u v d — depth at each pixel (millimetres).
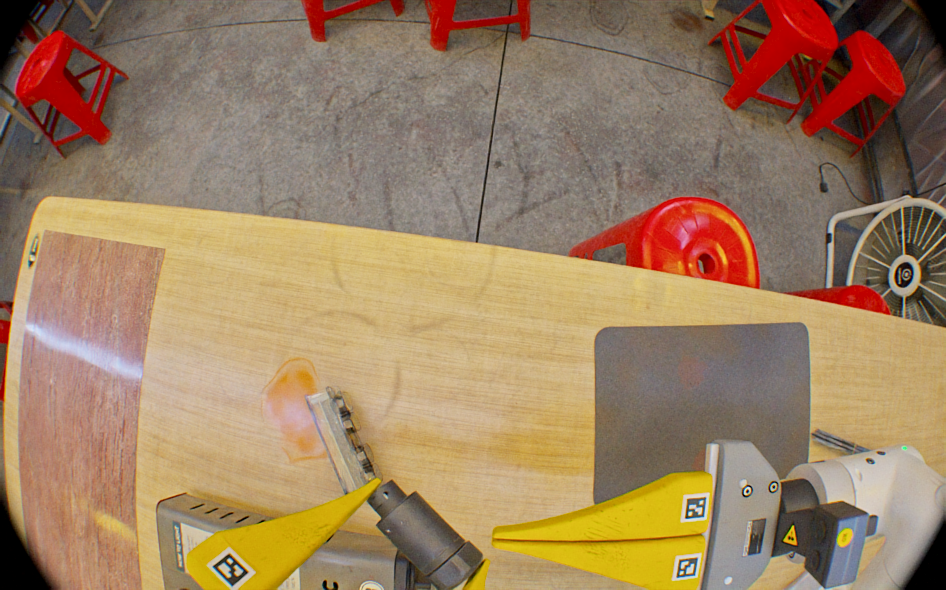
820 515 184
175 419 486
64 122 1381
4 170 1325
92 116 1233
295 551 200
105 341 498
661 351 528
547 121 1422
